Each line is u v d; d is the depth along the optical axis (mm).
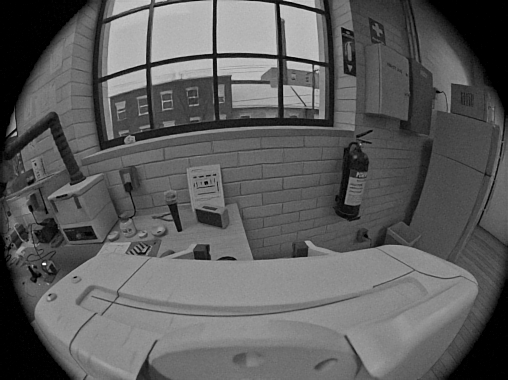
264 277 71
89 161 598
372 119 879
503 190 936
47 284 286
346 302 53
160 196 783
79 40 326
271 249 1104
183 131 869
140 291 54
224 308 53
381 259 75
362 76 746
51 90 352
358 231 1272
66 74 362
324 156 909
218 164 791
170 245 583
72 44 295
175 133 862
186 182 790
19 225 396
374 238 1405
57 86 364
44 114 385
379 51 581
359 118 857
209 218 676
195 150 739
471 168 659
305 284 64
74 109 479
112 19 425
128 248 547
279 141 816
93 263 65
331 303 54
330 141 879
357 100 806
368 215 1229
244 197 899
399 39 646
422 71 685
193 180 777
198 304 52
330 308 51
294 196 971
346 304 52
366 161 793
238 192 879
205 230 670
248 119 930
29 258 340
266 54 788
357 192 862
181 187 793
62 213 440
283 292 60
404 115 773
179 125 849
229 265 82
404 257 71
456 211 831
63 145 413
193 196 789
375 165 1034
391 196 1224
